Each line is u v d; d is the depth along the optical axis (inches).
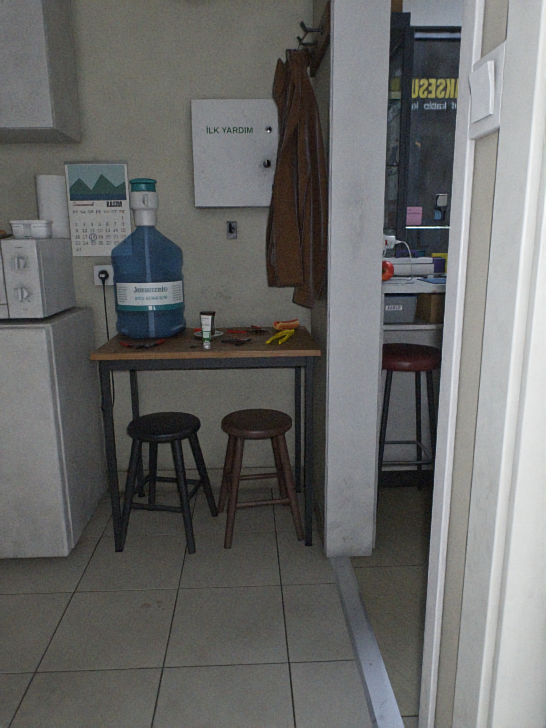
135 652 58.77
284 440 78.59
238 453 77.43
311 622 63.11
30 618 64.21
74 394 77.75
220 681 54.80
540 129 18.67
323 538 77.56
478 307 24.72
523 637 22.74
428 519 85.74
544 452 20.88
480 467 23.44
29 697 53.09
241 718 50.53
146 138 83.50
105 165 83.98
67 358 75.05
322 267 71.60
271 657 57.91
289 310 90.35
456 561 27.98
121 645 59.81
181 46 80.83
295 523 79.81
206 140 79.09
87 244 86.52
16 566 74.52
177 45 80.78
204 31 80.51
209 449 95.27
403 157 90.51
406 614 64.25
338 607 65.61
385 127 63.48
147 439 75.10
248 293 89.45
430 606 30.96
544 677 23.24
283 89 67.67
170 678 55.23
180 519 86.59
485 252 23.88
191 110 78.12
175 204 85.85
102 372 71.69
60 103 74.15
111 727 49.72
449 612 29.12
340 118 63.06
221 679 55.04
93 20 79.59
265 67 81.93
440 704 30.79
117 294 79.17
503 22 21.77
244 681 54.76
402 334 92.36
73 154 83.59
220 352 70.82
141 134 83.35
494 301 21.80
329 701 52.28
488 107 21.86
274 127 79.07
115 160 84.03
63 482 72.45
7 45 68.94
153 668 56.55
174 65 81.37
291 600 66.97
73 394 77.31
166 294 78.55
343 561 74.67
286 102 67.96
